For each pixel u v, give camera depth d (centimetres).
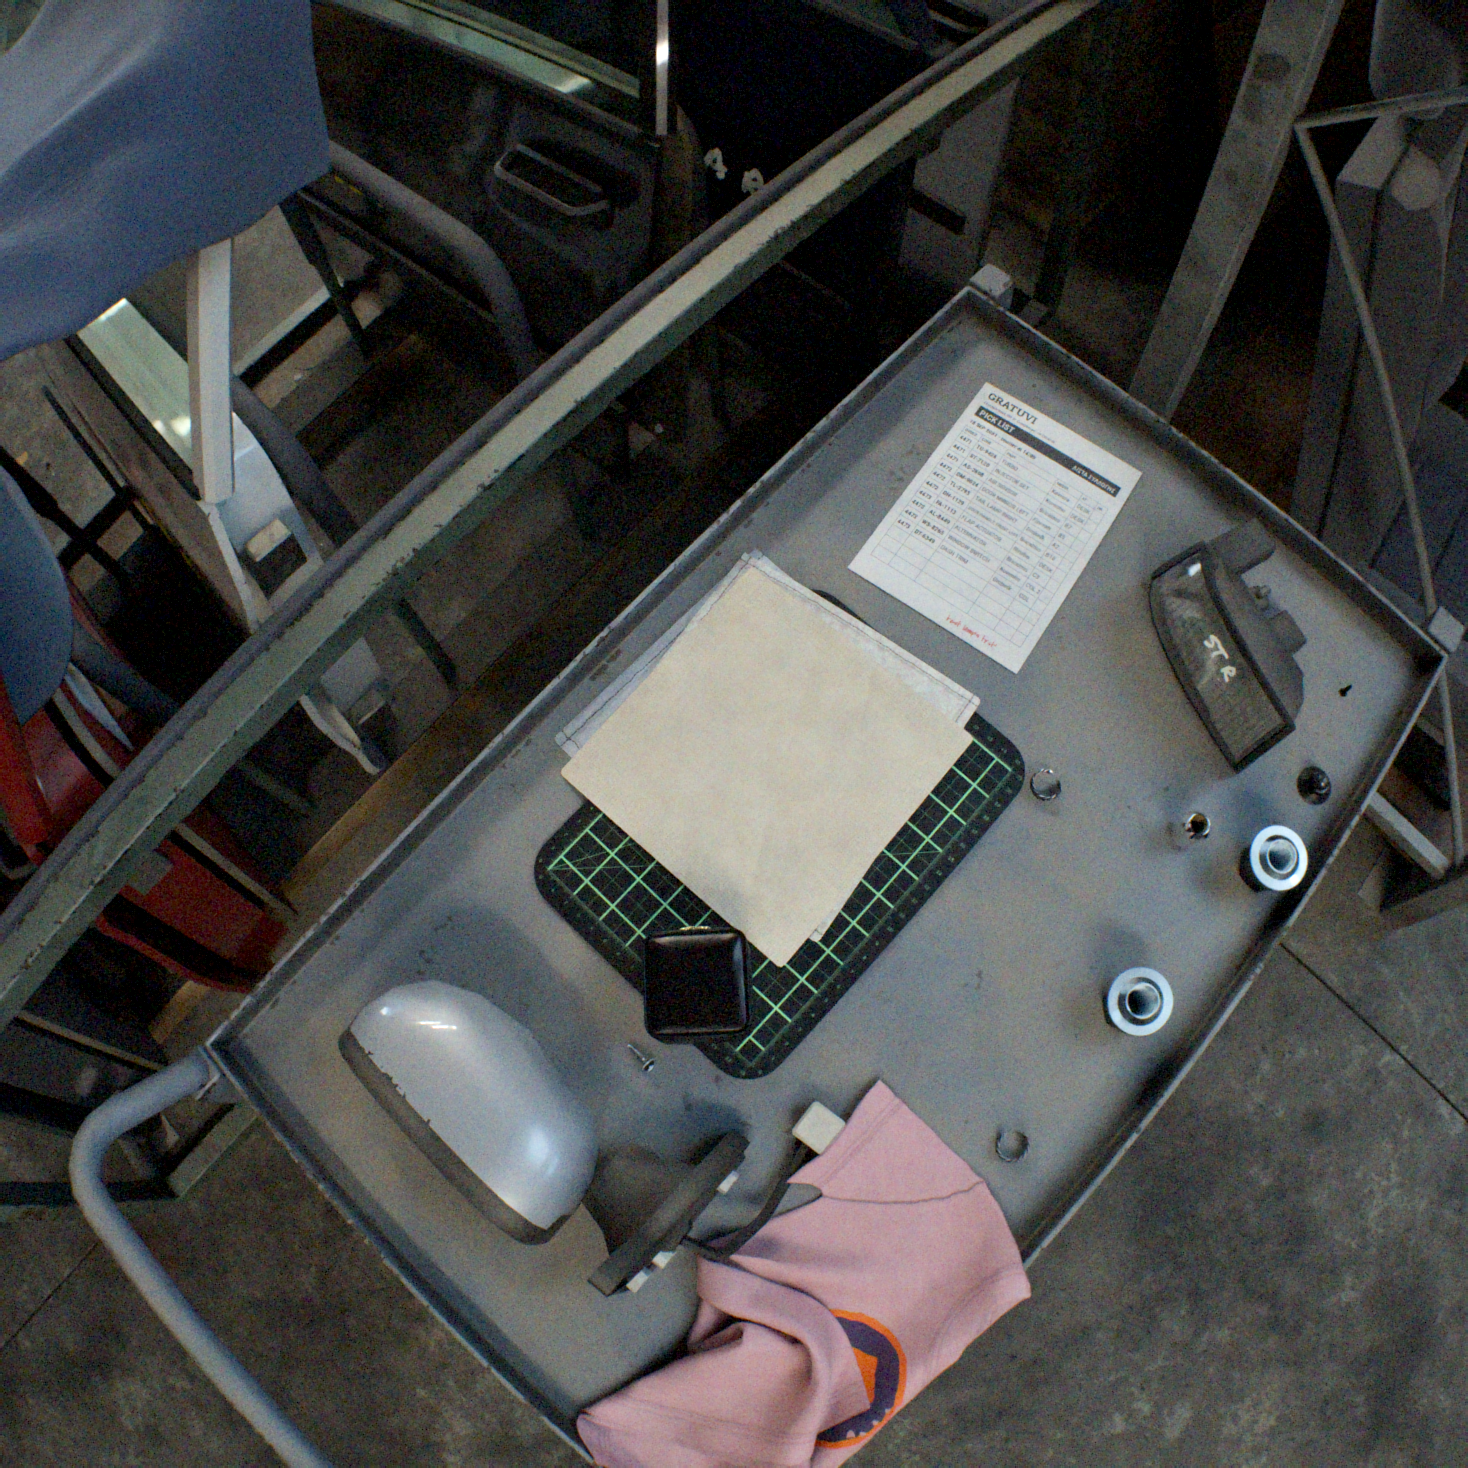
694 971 65.4
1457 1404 119.6
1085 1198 61.5
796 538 81.8
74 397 124.0
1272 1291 131.7
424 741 164.0
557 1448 131.8
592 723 77.7
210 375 84.3
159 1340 138.3
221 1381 50.9
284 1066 70.5
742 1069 68.6
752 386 179.0
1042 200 190.3
